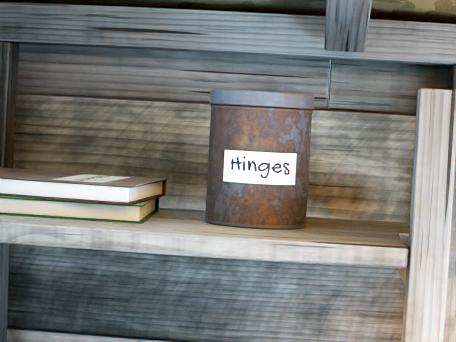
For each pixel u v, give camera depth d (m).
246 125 1.161
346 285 1.392
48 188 1.149
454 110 1.063
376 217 1.391
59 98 1.401
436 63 1.332
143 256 1.404
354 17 1.212
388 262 1.071
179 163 1.400
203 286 1.403
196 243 1.080
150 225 1.137
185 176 1.401
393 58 1.333
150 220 1.187
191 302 1.405
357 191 1.390
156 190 1.252
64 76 1.406
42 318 1.419
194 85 1.398
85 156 1.406
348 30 1.249
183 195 1.403
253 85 1.393
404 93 1.383
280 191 1.166
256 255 1.078
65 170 1.409
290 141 1.169
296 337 1.402
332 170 1.389
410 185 1.385
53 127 1.405
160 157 1.400
